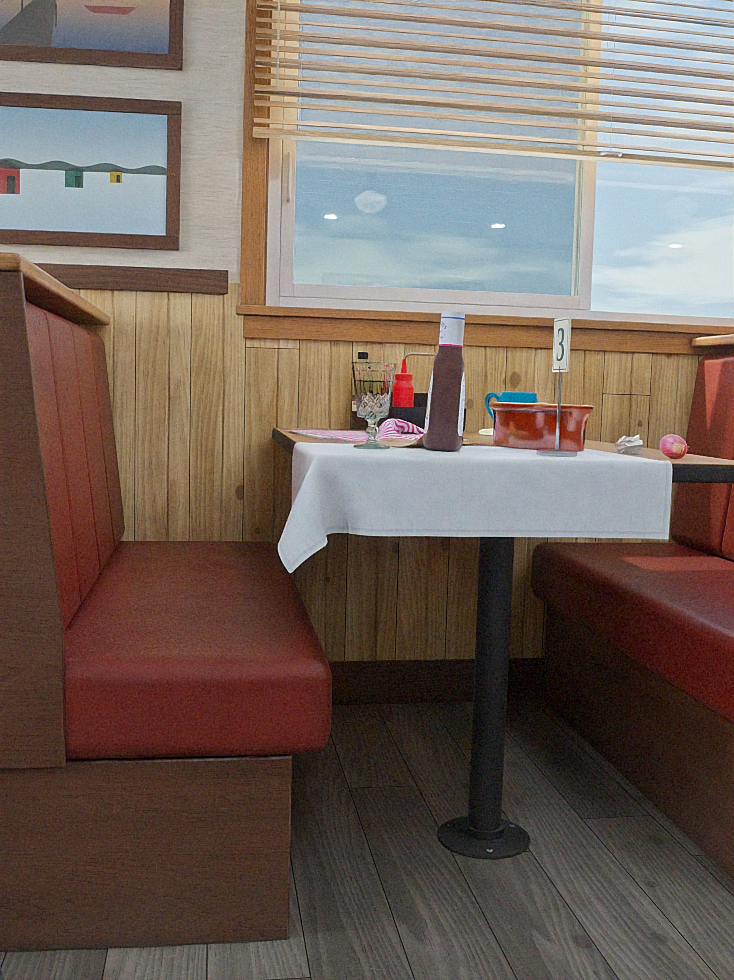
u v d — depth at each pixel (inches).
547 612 106.92
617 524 60.83
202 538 101.21
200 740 56.10
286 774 57.91
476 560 105.96
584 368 105.57
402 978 55.44
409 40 97.83
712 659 66.58
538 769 87.88
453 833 73.55
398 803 79.81
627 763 85.59
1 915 56.23
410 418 95.00
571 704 99.32
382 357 102.15
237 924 58.46
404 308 104.67
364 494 58.22
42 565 53.49
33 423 52.62
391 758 89.73
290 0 99.70
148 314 98.01
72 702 54.76
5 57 92.53
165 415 99.32
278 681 56.46
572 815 78.20
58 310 78.83
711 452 100.63
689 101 101.35
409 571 104.91
